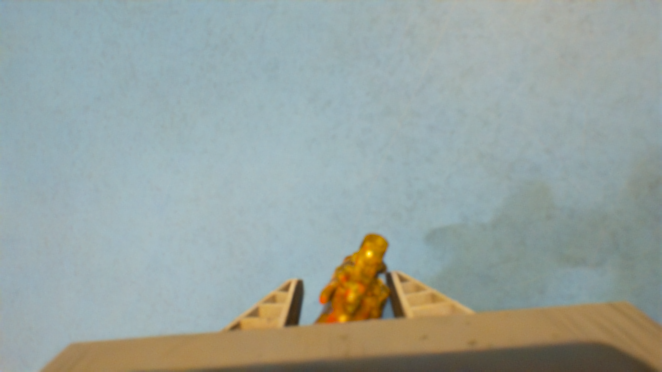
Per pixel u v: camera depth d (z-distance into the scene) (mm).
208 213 218
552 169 140
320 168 183
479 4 147
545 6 137
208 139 214
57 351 300
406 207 166
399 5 161
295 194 191
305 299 192
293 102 187
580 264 138
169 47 222
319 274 188
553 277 142
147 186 239
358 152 174
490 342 59
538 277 145
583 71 134
